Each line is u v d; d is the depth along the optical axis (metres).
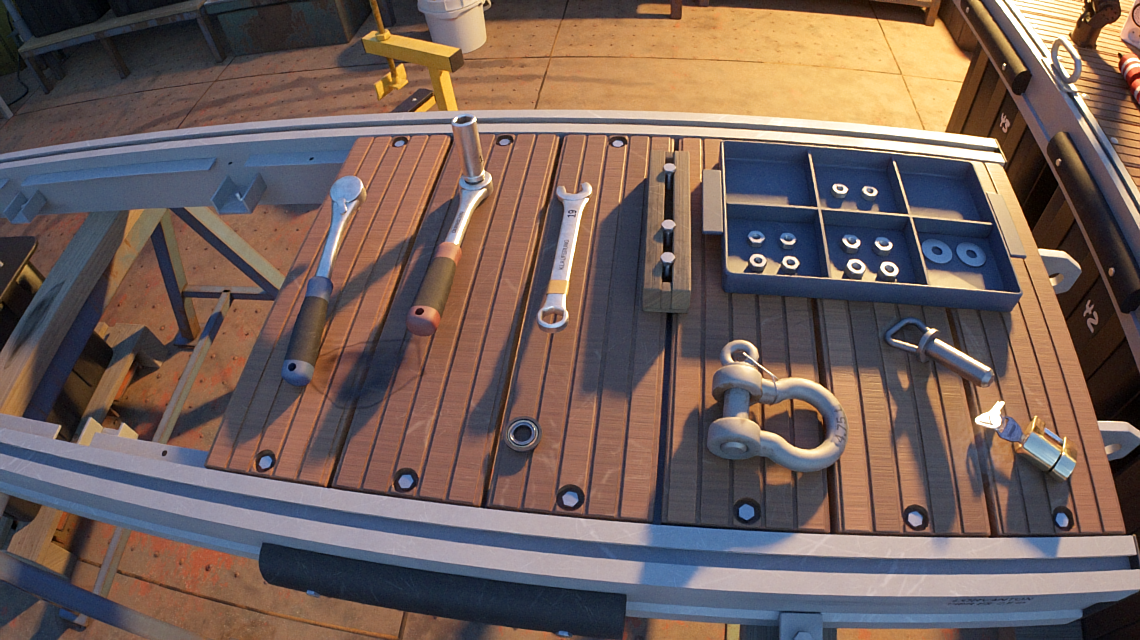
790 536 0.498
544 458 0.557
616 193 0.740
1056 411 0.535
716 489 0.528
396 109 2.085
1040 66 1.127
